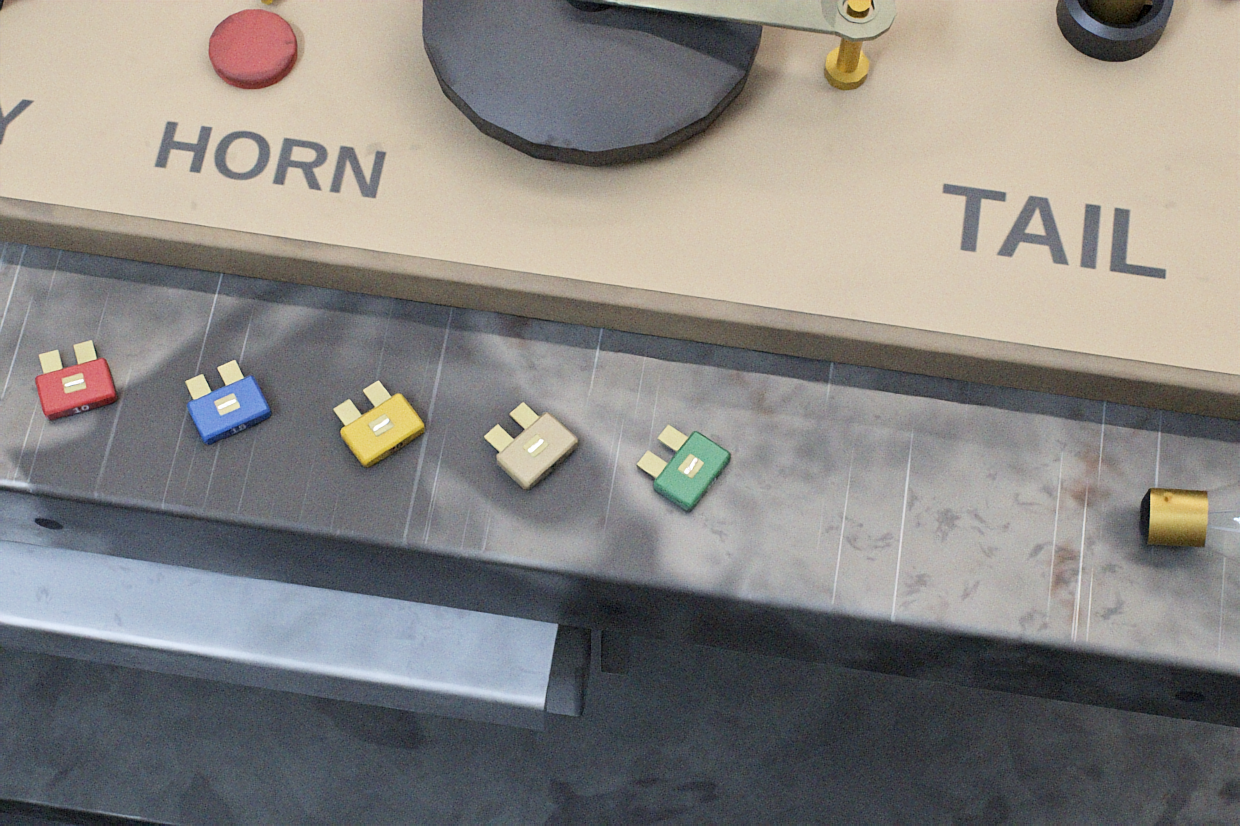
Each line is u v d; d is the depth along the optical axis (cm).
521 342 61.3
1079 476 59.9
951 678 61.5
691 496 59.0
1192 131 62.0
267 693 118.3
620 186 61.1
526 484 59.1
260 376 60.8
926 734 117.8
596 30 60.3
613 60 60.0
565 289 59.9
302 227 60.5
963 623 58.2
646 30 60.3
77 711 117.8
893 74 62.7
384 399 60.2
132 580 63.7
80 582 63.6
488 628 63.2
